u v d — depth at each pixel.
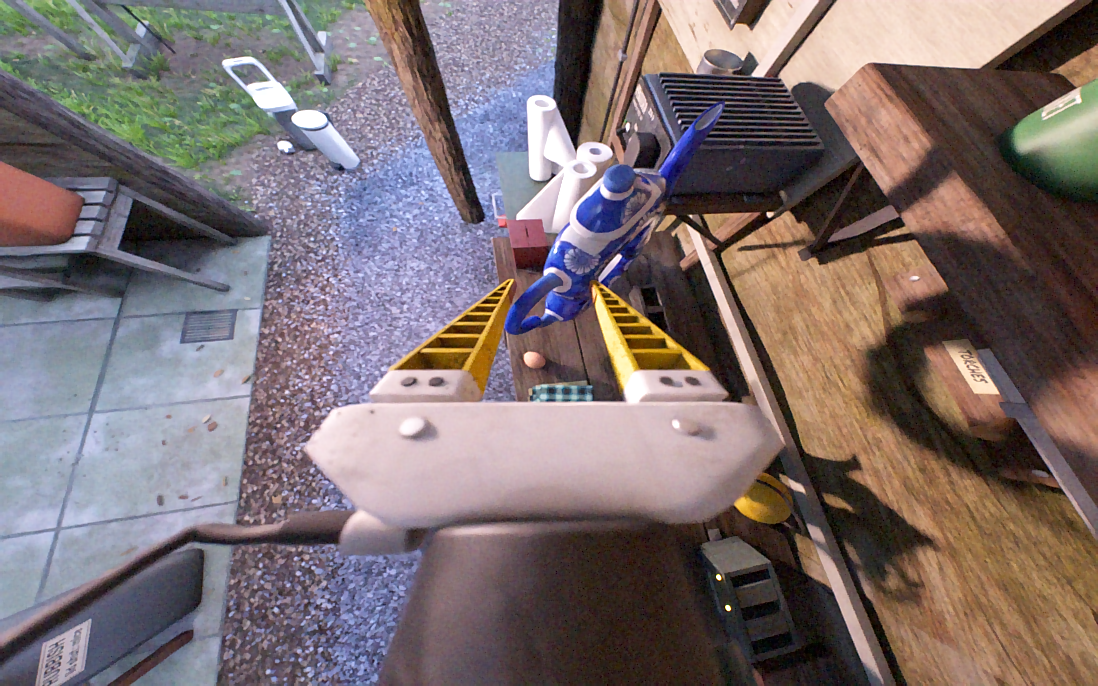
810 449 0.434
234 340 1.242
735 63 0.387
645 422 0.057
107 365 1.160
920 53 0.235
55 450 1.053
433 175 1.659
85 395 1.117
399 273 1.440
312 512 0.051
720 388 0.074
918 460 0.315
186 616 0.950
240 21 1.840
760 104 0.299
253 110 1.616
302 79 1.750
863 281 0.338
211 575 0.989
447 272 1.472
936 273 0.253
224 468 1.091
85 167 0.966
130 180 1.040
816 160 0.325
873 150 0.171
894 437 0.332
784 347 0.450
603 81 0.950
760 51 0.368
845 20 0.278
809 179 0.336
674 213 0.363
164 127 1.534
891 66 0.167
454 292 1.433
